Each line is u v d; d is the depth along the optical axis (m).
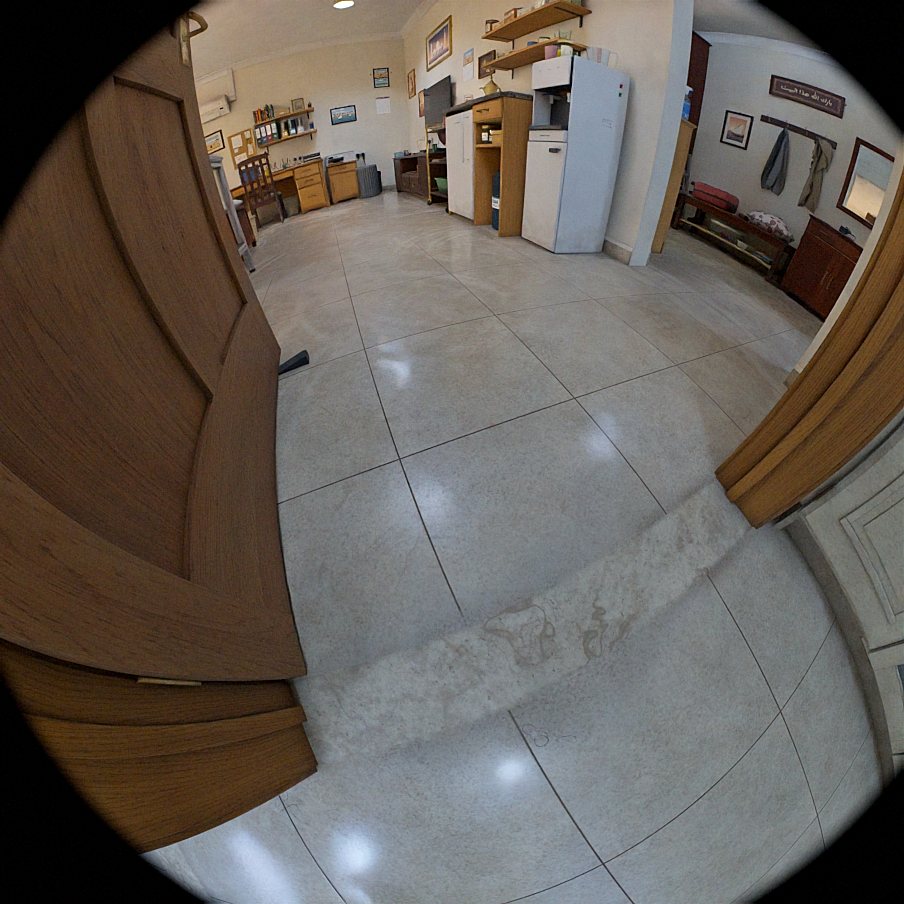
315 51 1.312
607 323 0.931
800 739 0.193
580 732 0.313
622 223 1.238
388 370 0.767
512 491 0.561
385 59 1.824
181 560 0.225
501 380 0.740
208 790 0.088
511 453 0.611
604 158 0.968
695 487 0.559
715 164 1.781
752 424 0.675
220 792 0.097
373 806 0.231
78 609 0.068
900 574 0.161
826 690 0.235
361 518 0.525
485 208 1.631
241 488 0.407
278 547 0.465
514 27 0.646
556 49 0.550
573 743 0.303
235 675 0.209
